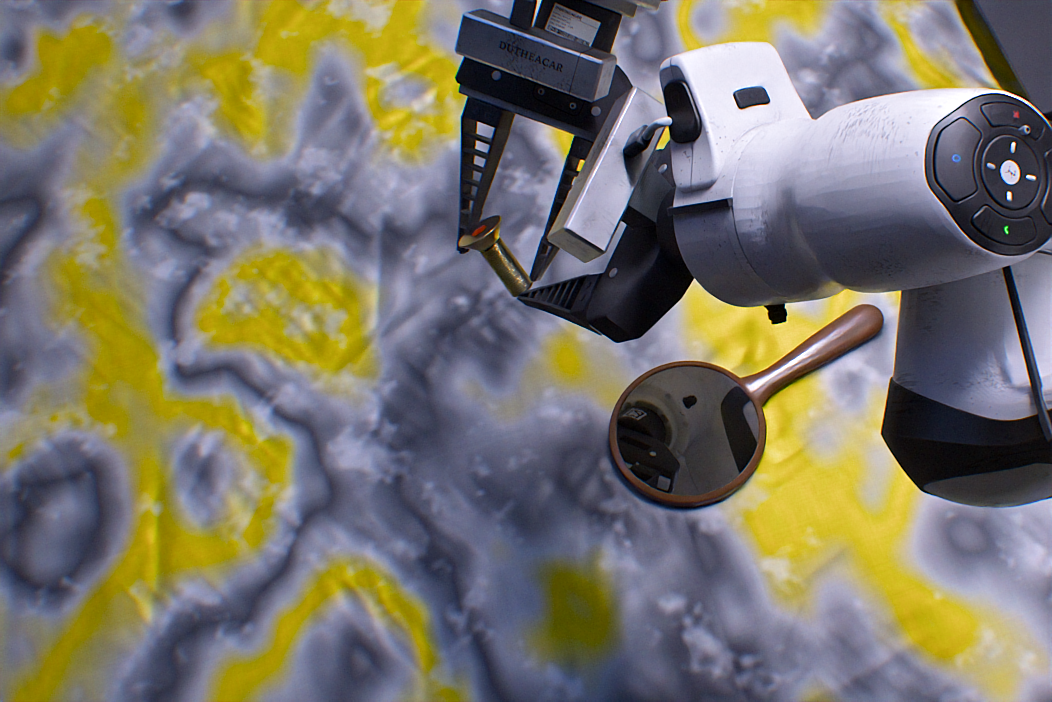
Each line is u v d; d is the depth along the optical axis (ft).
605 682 3.353
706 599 3.447
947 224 2.040
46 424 3.708
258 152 4.123
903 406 2.322
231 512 3.579
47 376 3.777
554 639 3.405
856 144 2.124
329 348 3.803
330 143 4.134
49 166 4.112
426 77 4.247
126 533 3.556
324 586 3.480
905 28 4.307
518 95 3.045
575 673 3.364
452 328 3.827
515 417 3.694
